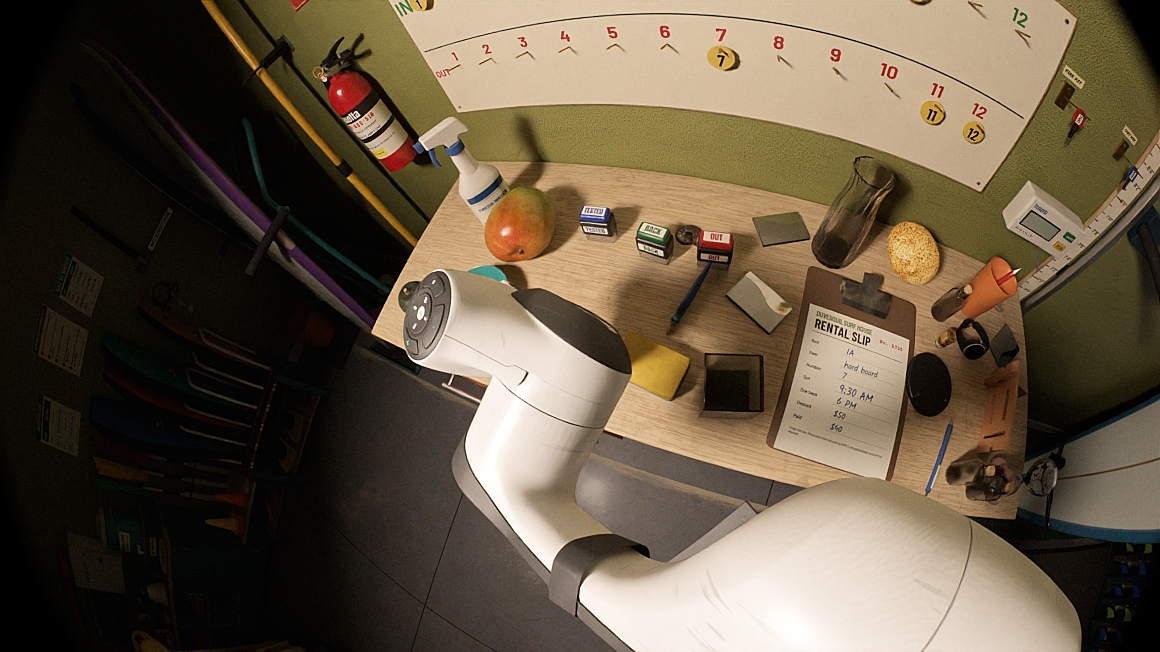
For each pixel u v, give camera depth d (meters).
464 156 0.564
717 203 0.619
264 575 1.362
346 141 0.892
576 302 0.605
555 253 0.655
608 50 0.437
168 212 0.877
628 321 0.570
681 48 0.395
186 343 0.919
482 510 0.222
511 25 0.426
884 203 0.487
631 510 1.245
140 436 0.646
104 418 0.456
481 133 0.733
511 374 0.224
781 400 0.464
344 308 1.267
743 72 0.394
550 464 0.228
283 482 1.596
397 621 1.196
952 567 0.052
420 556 1.324
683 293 0.566
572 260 0.640
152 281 0.879
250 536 1.297
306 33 0.454
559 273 0.636
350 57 0.534
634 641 0.119
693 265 0.581
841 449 0.411
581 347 0.224
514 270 0.663
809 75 0.348
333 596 1.293
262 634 1.171
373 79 0.607
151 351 0.913
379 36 0.479
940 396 0.382
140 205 0.696
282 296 1.818
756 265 0.555
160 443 0.751
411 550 1.343
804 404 0.451
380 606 1.241
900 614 0.052
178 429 0.949
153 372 0.767
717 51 0.368
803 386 0.460
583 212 0.583
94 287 0.483
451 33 0.455
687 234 0.602
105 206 0.462
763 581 0.089
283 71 0.579
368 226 1.623
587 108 0.583
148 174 0.534
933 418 0.382
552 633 1.090
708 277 0.567
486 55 0.496
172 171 0.838
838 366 0.456
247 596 1.132
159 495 0.864
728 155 0.572
